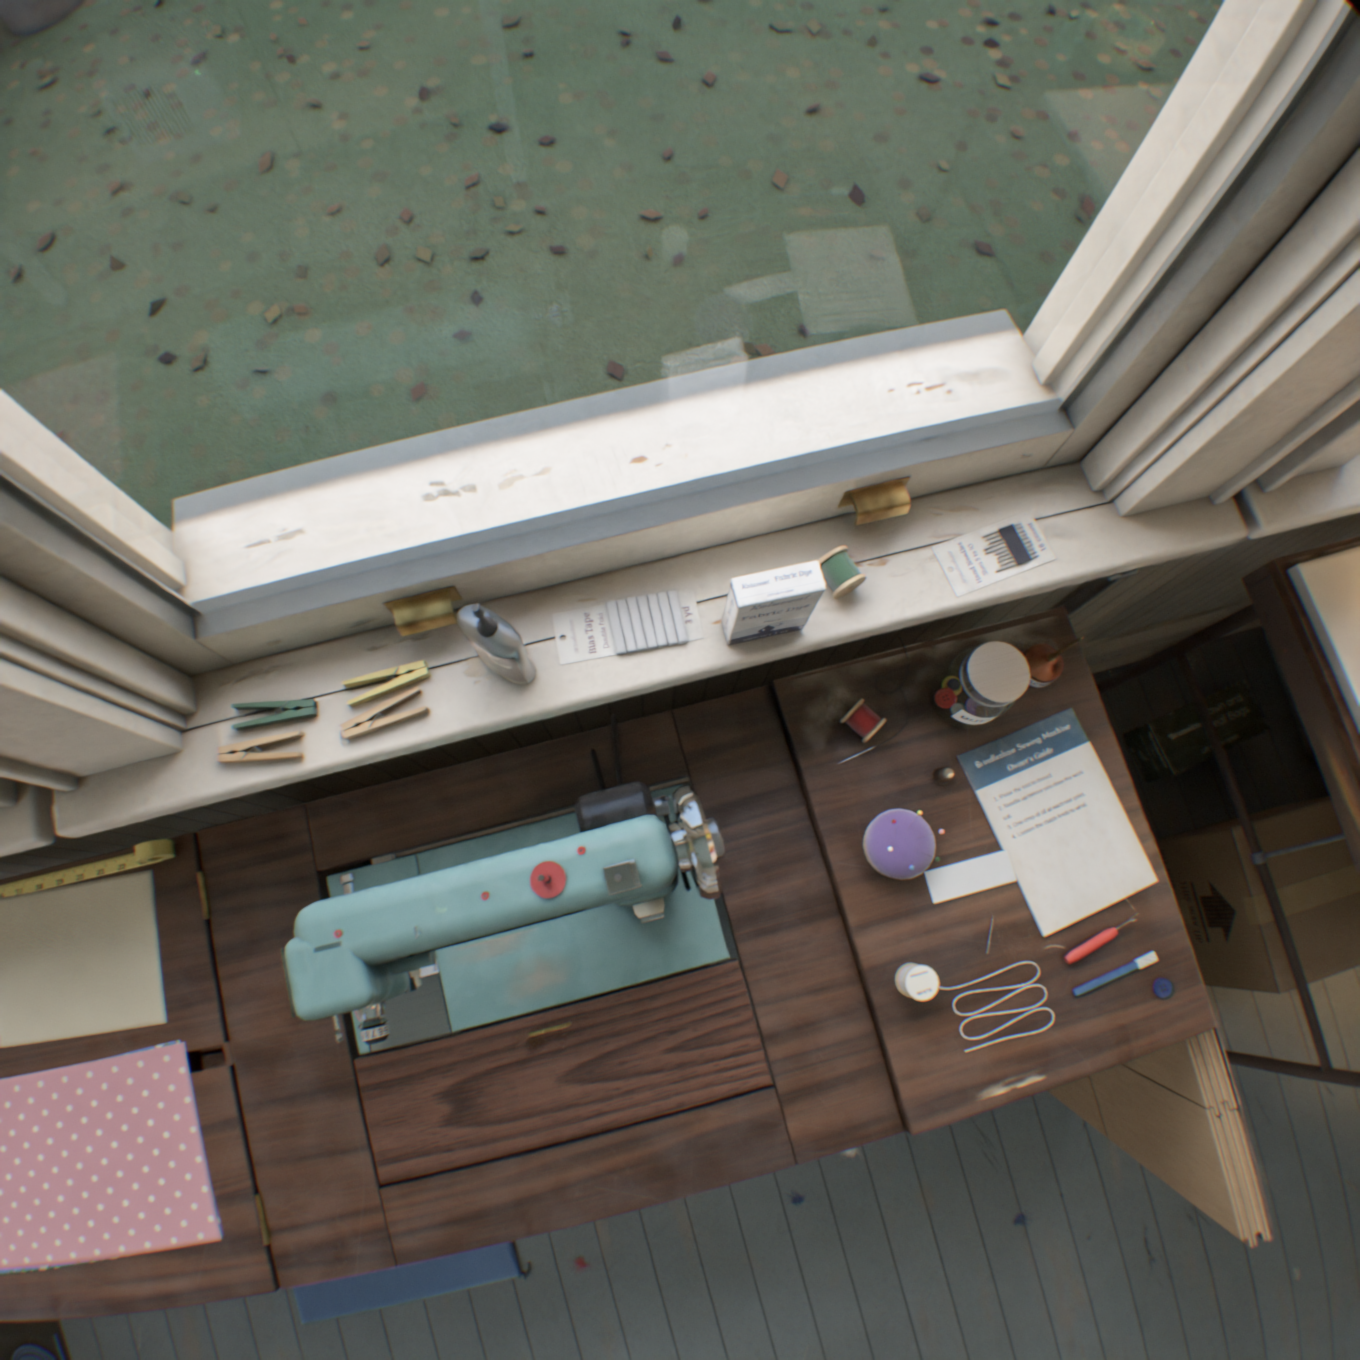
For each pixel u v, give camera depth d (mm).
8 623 479
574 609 733
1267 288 504
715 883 648
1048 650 861
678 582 740
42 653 525
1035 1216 1417
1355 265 445
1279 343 527
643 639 720
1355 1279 1359
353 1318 1371
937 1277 1392
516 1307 1381
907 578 741
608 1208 770
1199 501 763
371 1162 780
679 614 726
